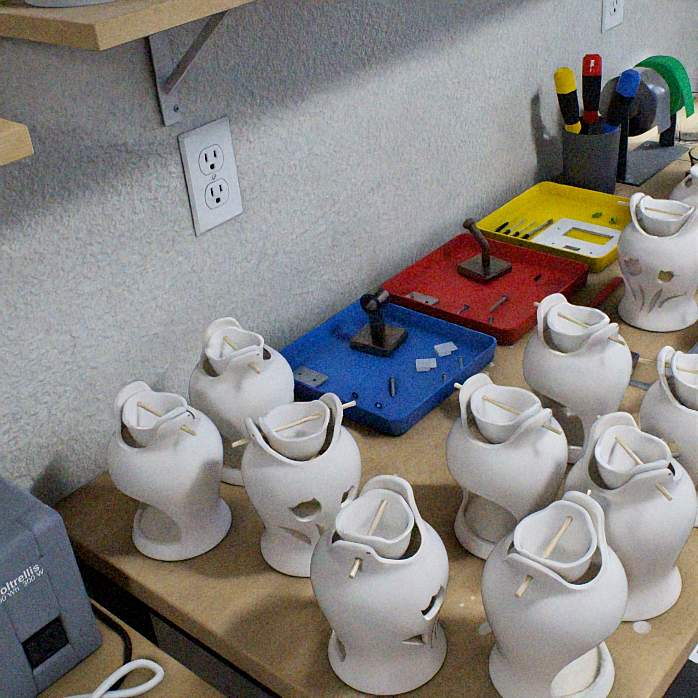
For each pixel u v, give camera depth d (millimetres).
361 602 720
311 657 815
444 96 1338
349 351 1217
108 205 965
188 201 1043
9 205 882
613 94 1462
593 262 1322
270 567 910
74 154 919
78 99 905
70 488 1030
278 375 978
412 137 1310
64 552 797
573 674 764
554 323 980
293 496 839
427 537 749
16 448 963
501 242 1381
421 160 1340
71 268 953
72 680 841
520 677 742
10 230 890
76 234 946
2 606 764
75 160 922
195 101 1012
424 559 734
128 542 957
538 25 1469
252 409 961
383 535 770
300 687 790
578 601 685
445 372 1158
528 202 1535
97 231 964
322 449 934
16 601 772
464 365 1167
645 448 804
